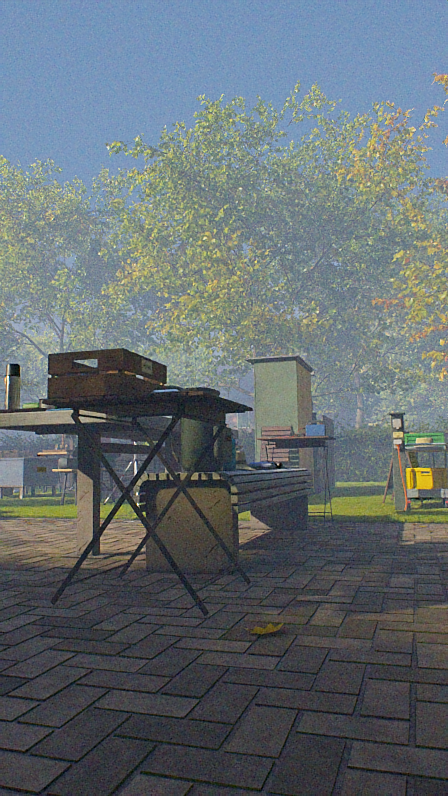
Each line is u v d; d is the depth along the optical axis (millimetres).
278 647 1569
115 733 1071
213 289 22686
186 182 24976
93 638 1676
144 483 2781
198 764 955
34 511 6227
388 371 24738
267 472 3305
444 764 939
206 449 2498
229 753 999
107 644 1615
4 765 956
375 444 14841
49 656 1521
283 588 2339
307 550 3350
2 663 1469
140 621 1854
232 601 2118
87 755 998
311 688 1286
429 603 2034
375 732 1062
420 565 2800
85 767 948
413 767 933
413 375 24974
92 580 2549
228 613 1946
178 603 2092
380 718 1126
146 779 910
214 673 1378
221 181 24099
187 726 1099
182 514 2725
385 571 2644
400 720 1115
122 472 8723
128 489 2038
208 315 22867
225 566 2640
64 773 938
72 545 3725
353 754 980
